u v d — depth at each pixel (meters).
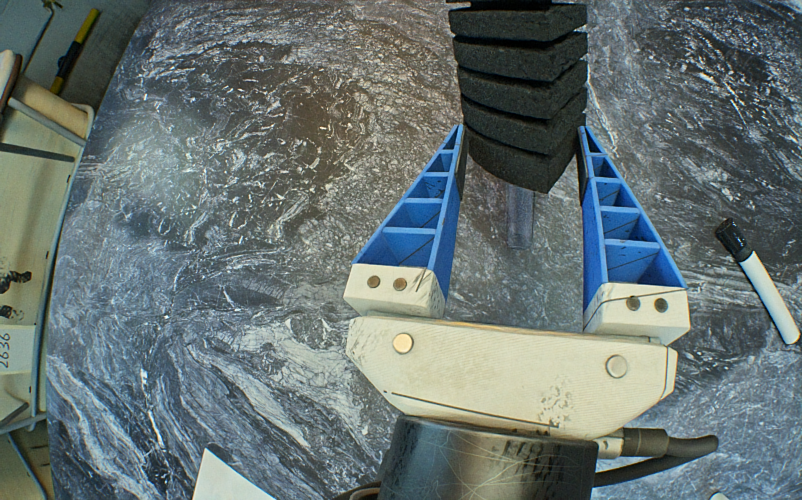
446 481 0.066
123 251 0.388
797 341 0.178
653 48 0.247
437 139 0.293
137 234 0.383
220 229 0.343
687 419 0.207
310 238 0.313
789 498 0.149
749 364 0.194
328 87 0.330
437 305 0.117
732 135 0.218
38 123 0.524
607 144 0.254
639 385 0.068
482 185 0.278
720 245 0.216
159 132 0.397
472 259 0.274
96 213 0.421
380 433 0.275
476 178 0.280
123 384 0.365
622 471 0.085
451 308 0.273
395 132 0.304
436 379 0.084
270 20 0.371
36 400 0.653
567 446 0.065
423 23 0.313
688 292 0.222
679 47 0.239
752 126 0.211
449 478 0.066
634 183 0.244
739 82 0.217
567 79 0.112
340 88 0.326
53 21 1.218
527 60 0.099
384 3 0.329
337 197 0.311
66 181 0.654
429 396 0.083
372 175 0.305
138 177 0.398
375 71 0.319
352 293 0.112
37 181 0.573
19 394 0.606
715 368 0.205
